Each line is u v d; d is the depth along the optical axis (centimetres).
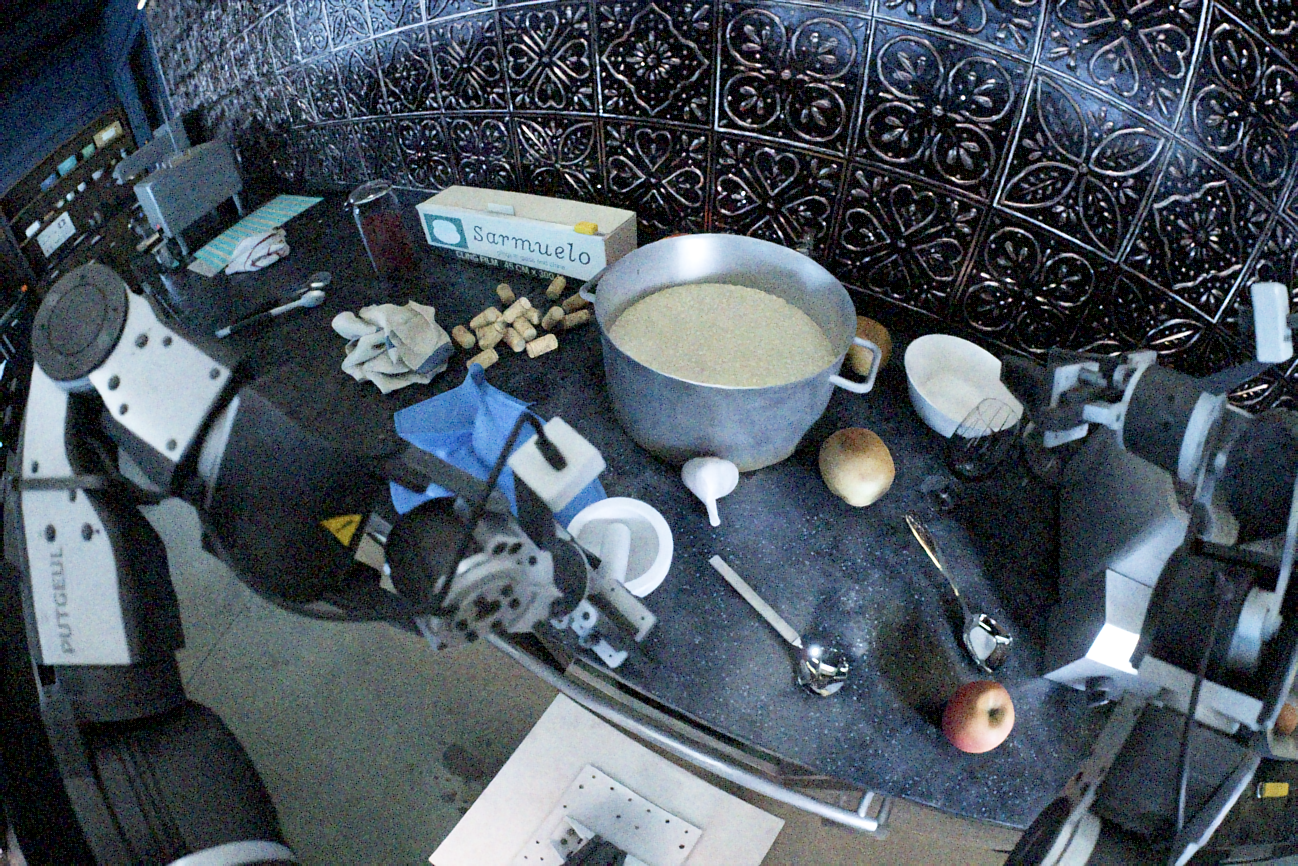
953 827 53.2
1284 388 33.0
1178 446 15.5
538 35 64.3
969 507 51.5
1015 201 49.8
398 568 19.8
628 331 61.5
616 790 63.7
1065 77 34.8
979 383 60.5
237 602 123.9
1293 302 26.5
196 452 14.8
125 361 11.9
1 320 139.8
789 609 44.9
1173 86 25.7
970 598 44.1
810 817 92.4
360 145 103.5
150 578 12.7
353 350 71.2
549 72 68.8
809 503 52.8
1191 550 13.8
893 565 47.4
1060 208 46.2
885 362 62.4
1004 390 56.7
